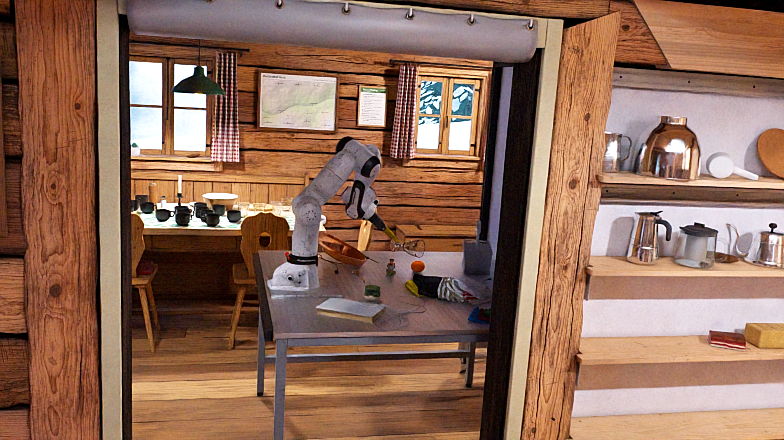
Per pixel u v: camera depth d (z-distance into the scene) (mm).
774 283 2541
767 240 2342
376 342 2611
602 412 2489
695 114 2340
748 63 2181
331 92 5680
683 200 2352
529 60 2046
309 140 5724
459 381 4157
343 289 3090
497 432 2328
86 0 1753
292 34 1861
